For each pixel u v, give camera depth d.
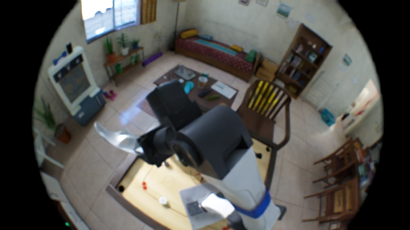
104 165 1.050
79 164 0.921
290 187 1.319
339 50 1.366
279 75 2.695
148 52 2.319
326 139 2.085
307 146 1.818
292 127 2.011
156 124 0.757
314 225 0.931
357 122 1.926
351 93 1.703
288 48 2.112
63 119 1.012
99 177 0.951
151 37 2.120
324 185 1.370
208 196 0.454
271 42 2.248
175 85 0.169
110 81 1.736
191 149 0.123
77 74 0.850
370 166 0.679
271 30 2.045
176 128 0.164
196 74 1.577
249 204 0.138
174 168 0.642
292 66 2.359
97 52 1.206
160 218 0.465
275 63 2.490
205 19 2.470
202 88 1.442
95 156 1.065
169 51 2.760
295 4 1.318
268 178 0.679
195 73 1.581
